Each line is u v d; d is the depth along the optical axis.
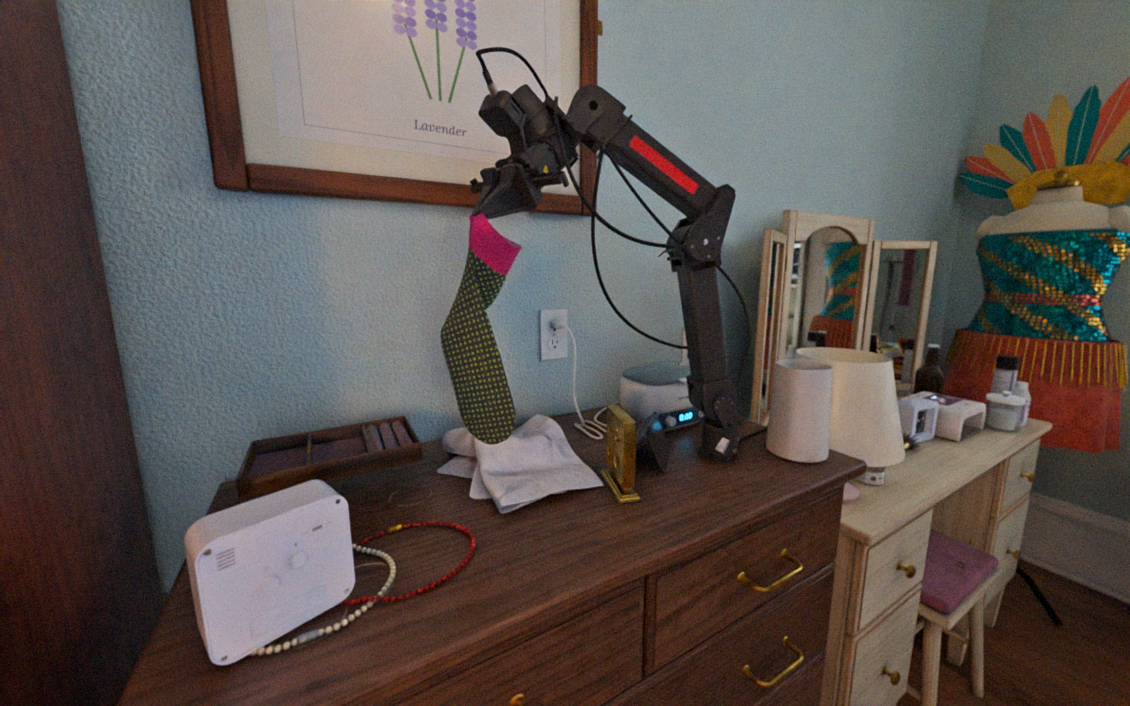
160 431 0.630
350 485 0.642
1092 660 1.358
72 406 0.462
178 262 0.614
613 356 1.041
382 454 0.591
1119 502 1.610
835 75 1.333
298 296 0.694
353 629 0.385
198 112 0.602
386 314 0.765
